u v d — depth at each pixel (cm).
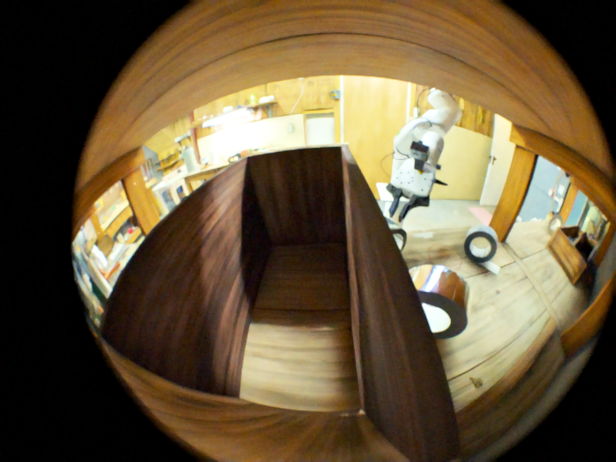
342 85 151.5
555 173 73.7
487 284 31.7
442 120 44.3
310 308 28.9
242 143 177.2
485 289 30.7
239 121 159.2
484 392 12.4
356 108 170.4
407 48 10.3
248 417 5.7
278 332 24.5
